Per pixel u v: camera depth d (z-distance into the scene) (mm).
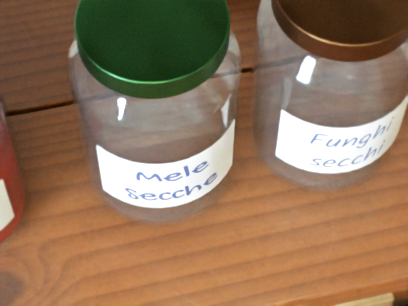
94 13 531
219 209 636
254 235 628
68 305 605
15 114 674
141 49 520
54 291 609
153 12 531
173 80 512
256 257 621
